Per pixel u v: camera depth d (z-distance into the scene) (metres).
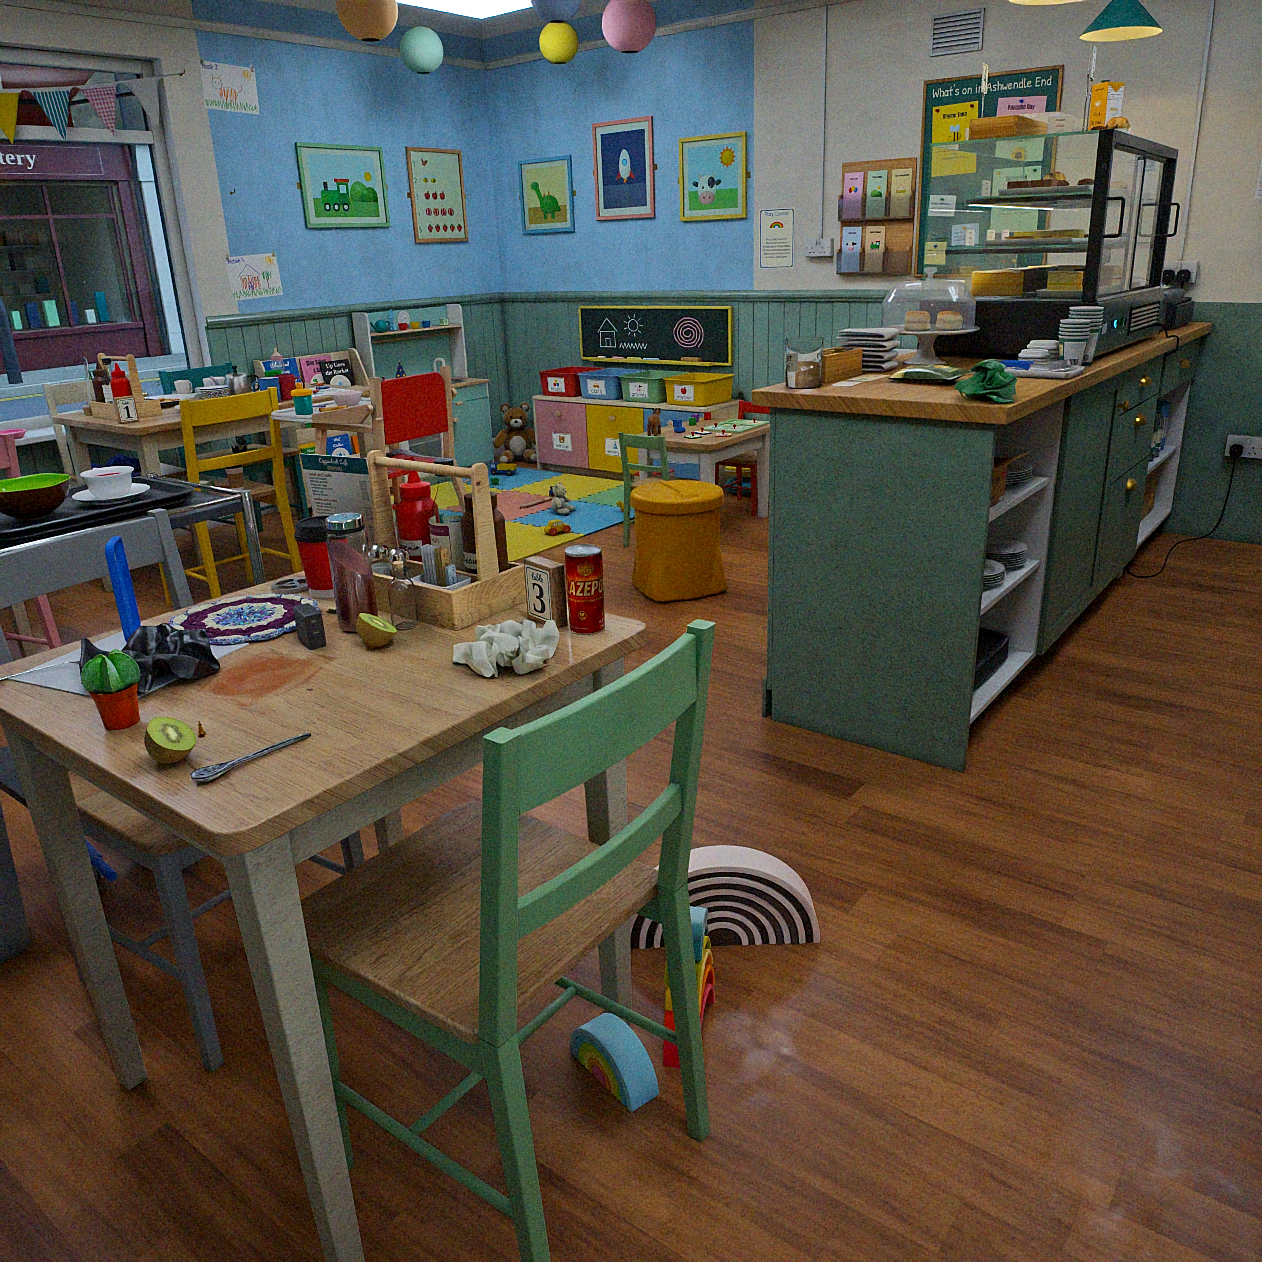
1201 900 1.983
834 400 2.383
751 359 5.463
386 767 1.104
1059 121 2.762
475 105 5.956
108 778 1.098
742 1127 1.513
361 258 5.538
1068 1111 1.513
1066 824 2.264
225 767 1.080
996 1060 1.617
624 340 5.920
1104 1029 1.669
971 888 2.055
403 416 3.422
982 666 2.680
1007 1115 1.512
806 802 2.399
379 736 1.152
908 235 4.727
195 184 4.717
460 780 2.559
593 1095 1.583
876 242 4.826
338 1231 1.238
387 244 5.657
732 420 4.833
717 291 5.449
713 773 2.548
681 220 5.438
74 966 1.914
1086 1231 1.324
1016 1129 1.487
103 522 1.924
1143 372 3.312
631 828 1.180
